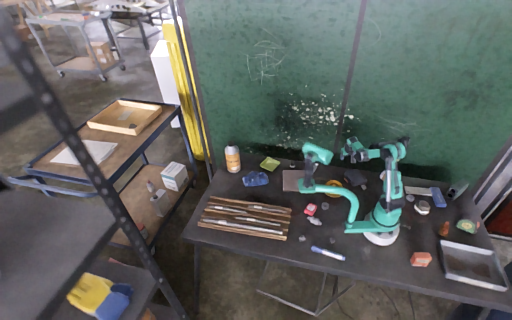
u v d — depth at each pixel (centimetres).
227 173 144.3
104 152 155.0
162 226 193.0
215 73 146.5
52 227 67.3
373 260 105.9
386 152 93.5
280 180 139.9
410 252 108.3
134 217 200.1
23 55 43.0
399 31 113.5
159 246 199.9
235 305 168.1
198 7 126.0
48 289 55.7
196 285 144.1
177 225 213.9
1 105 42.2
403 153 94.2
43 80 46.5
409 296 171.0
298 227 117.9
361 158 113.8
